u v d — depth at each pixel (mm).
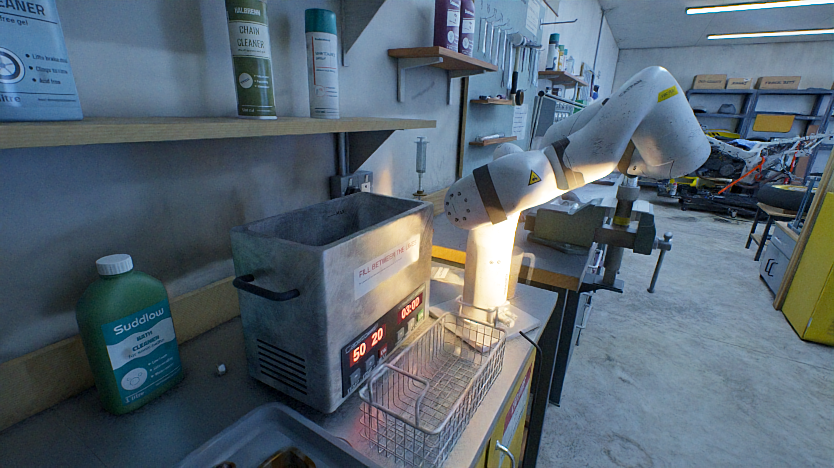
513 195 591
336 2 941
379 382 641
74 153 560
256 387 620
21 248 530
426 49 1086
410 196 1439
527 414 1733
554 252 1213
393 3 1133
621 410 1775
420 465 491
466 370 671
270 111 677
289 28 838
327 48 787
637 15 4761
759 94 6326
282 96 856
